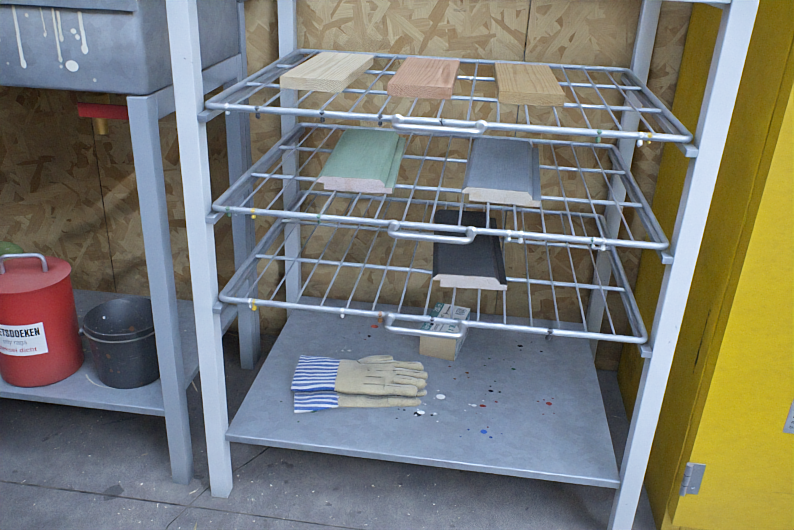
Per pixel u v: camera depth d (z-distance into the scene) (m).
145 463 1.341
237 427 1.235
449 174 1.531
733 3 0.827
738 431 1.071
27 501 1.243
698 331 1.113
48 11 0.966
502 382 1.389
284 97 1.469
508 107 1.455
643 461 1.112
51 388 1.284
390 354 1.465
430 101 1.471
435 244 1.275
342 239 1.630
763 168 0.924
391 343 1.504
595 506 1.283
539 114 1.452
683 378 1.166
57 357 1.282
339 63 1.192
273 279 1.699
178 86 0.960
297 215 1.028
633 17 1.352
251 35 1.464
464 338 1.519
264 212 1.033
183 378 1.223
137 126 1.014
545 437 1.242
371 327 1.561
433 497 1.289
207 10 1.180
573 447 1.220
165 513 1.230
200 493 1.276
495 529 1.225
